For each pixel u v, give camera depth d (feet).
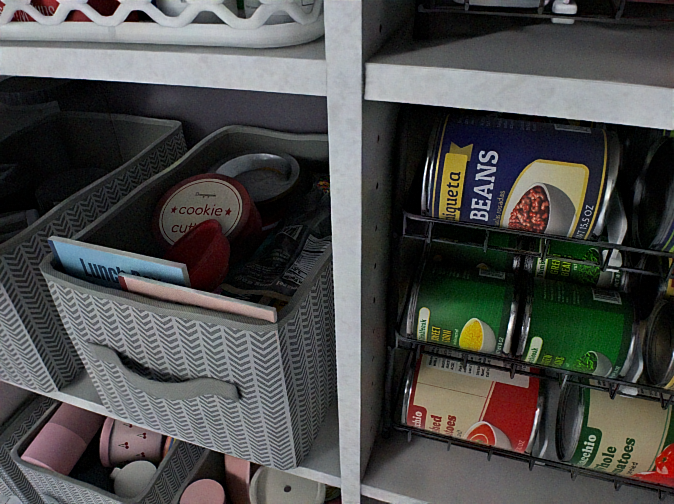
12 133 2.309
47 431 2.454
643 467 1.306
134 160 2.018
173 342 1.329
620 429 1.306
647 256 1.447
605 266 1.036
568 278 1.339
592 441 1.326
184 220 1.813
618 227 1.051
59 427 2.471
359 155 0.895
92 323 1.428
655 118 0.720
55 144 2.555
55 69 1.013
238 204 1.792
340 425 1.372
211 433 1.564
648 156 1.102
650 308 1.356
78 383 1.881
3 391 2.520
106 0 0.978
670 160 0.980
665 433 1.279
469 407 1.411
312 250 1.752
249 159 2.264
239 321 1.207
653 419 1.296
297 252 1.735
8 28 1.033
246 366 1.293
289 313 1.238
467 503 1.476
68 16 1.001
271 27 0.876
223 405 1.432
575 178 0.965
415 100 0.820
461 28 1.020
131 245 1.811
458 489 1.513
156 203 1.900
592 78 0.729
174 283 1.316
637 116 0.727
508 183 1.003
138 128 2.427
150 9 0.912
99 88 2.438
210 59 0.894
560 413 1.596
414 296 1.276
